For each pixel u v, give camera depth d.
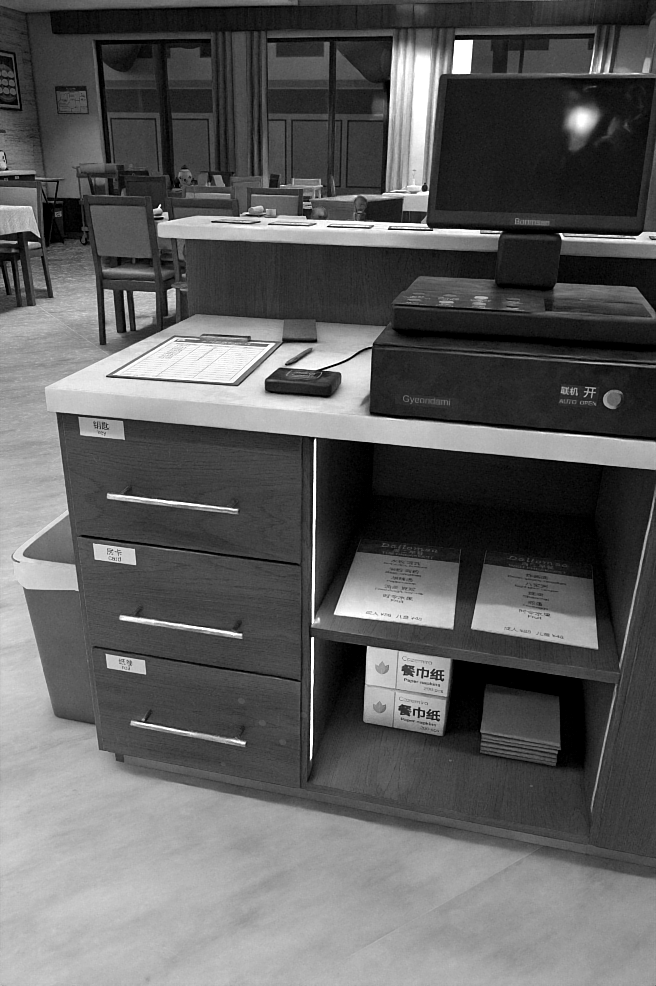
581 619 1.385
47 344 5.115
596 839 1.372
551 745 1.508
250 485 1.259
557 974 1.248
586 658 1.284
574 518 1.775
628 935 1.312
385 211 6.097
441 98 1.253
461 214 1.273
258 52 9.341
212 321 1.752
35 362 4.689
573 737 1.608
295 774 1.478
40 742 1.713
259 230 1.596
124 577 1.392
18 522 2.706
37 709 1.813
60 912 1.335
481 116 1.244
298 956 1.269
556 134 1.223
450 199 1.273
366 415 1.150
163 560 1.357
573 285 1.340
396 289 1.696
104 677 1.497
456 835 1.498
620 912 1.352
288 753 1.461
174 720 1.497
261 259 1.741
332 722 1.638
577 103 1.210
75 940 1.288
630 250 1.449
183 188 6.077
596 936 1.309
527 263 1.276
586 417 1.073
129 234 4.796
